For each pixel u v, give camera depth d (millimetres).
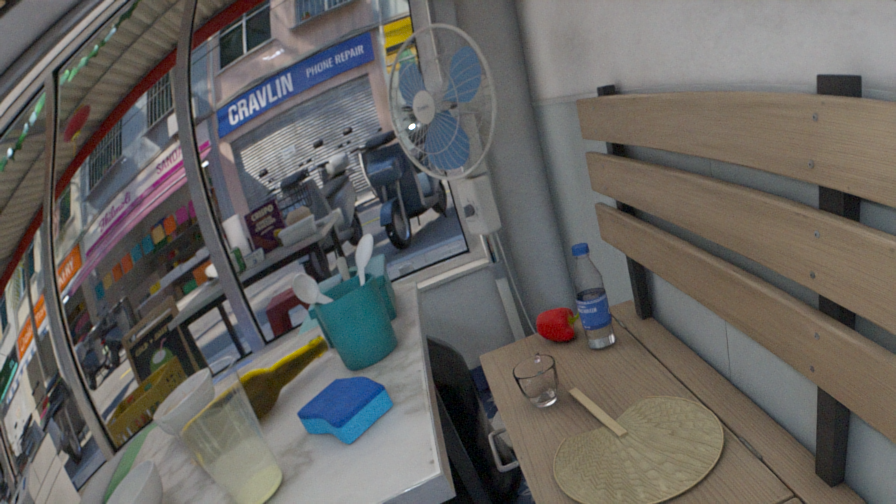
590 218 1334
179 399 531
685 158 767
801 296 679
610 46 796
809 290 658
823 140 435
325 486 399
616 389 989
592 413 925
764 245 603
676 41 626
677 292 1034
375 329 539
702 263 764
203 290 1543
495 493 1388
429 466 402
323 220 1795
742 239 639
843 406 669
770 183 619
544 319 1109
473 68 904
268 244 1576
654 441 861
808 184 560
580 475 813
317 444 450
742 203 600
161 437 550
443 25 820
